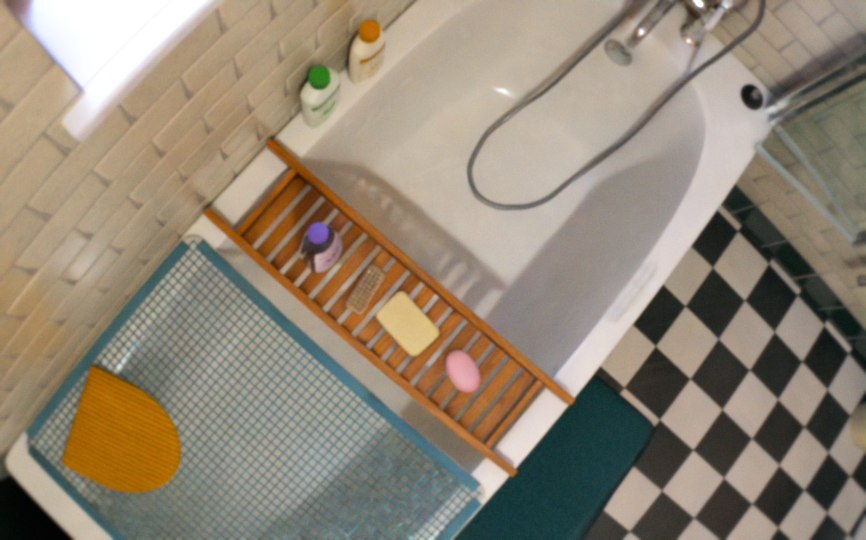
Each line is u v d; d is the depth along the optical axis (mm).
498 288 1752
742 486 1941
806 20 1210
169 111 815
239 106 1015
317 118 1228
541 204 1790
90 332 1151
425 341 1228
